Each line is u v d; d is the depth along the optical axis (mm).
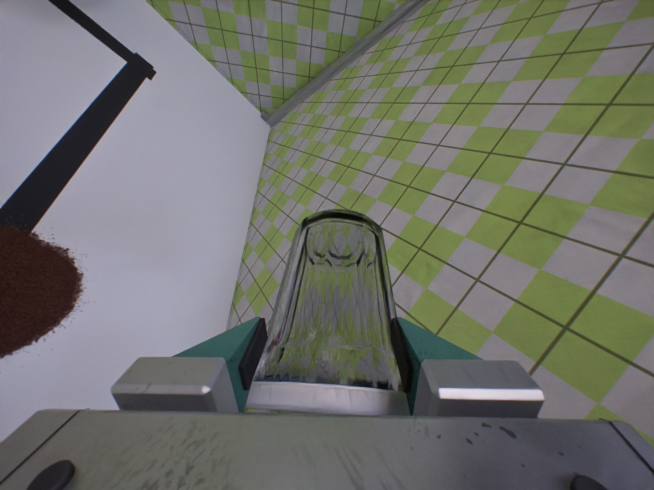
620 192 184
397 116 376
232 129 570
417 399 74
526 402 60
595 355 159
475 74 315
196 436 51
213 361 71
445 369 66
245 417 55
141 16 458
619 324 158
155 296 353
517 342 185
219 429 53
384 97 417
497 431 51
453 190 268
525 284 196
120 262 330
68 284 284
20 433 53
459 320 214
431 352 79
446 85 339
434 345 83
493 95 286
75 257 296
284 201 481
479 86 304
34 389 246
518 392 60
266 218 497
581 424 51
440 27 401
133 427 53
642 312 154
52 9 347
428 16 435
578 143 213
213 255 444
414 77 389
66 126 324
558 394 162
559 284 184
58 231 290
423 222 275
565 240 192
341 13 486
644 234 167
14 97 291
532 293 191
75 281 289
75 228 303
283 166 545
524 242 208
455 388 61
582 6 263
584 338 165
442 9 418
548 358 171
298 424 53
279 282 388
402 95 389
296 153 532
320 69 577
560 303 179
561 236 194
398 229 291
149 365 70
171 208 406
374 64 482
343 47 537
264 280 415
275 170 562
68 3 365
